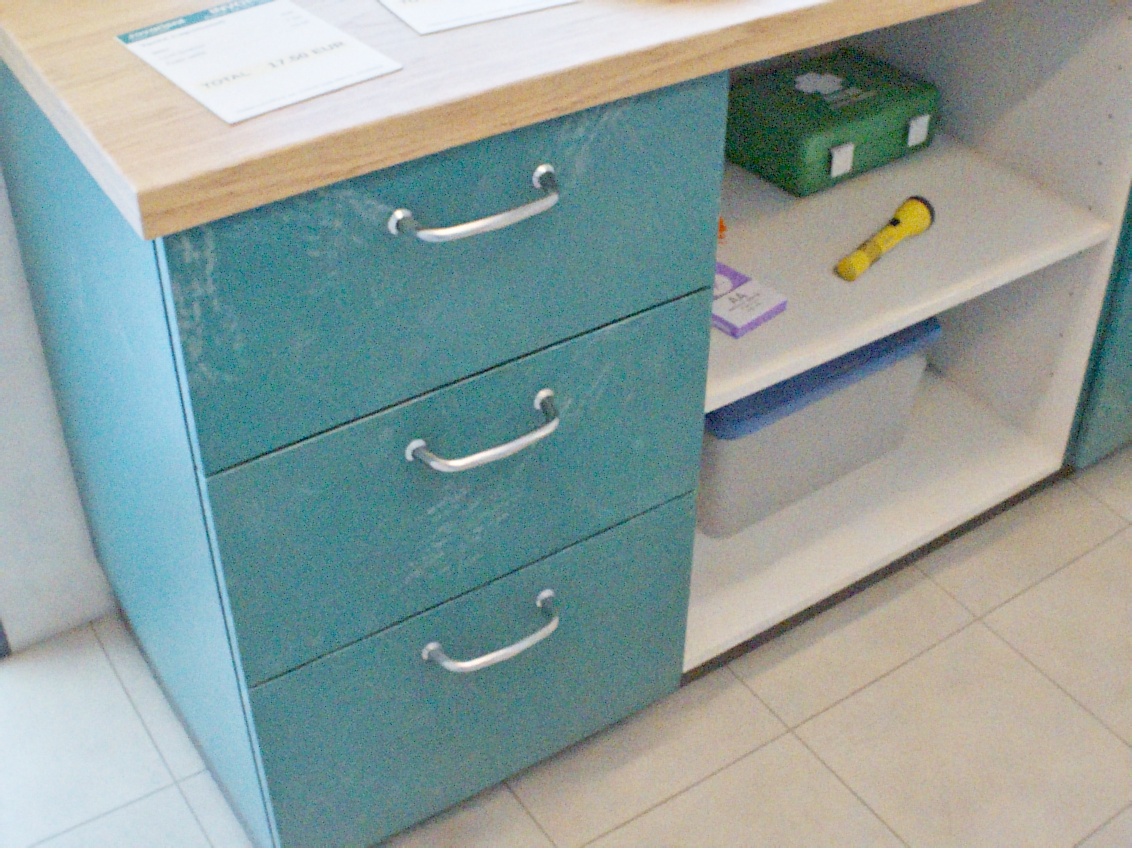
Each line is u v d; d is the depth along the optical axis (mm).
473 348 1194
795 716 1744
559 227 1180
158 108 1028
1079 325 1847
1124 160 1693
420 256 1113
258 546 1169
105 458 1472
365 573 1256
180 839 1587
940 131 1940
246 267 1027
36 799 1624
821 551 1807
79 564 1803
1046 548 1982
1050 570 1946
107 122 1011
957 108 1906
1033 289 1898
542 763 1687
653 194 1221
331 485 1181
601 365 1292
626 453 1375
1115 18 1630
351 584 1253
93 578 1827
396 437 1196
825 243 1697
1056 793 1641
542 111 1089
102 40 1133
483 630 1389
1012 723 1730
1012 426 2011
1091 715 1736
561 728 1550
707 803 1640
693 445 1427
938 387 2083
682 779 1668
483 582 1352
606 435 1345
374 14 1166
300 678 1277
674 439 1405
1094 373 1879
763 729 1728
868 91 1839
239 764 1402
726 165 1849
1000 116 1844
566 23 1149
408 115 1022
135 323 1127
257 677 1245
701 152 1228
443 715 1422
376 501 1220
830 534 1832
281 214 1021
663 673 1608
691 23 1152
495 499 1303
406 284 1119
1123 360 1873
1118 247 1756
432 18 1153
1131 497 2068
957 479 1918
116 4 1195
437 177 1084
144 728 1717
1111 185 1724
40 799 1624
